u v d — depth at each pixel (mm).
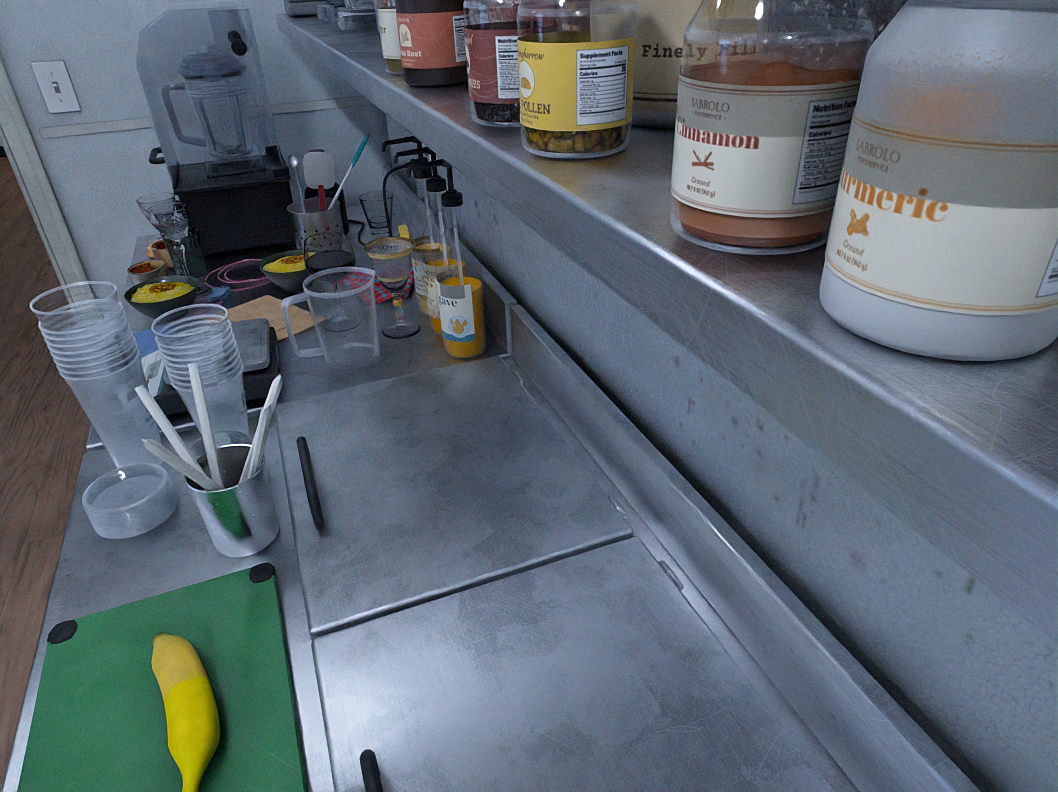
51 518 2291
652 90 443
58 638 733
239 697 667
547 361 1066
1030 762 467
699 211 266
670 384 808
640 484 851
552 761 586
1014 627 455
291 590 795
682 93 258
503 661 671
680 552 791
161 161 1599
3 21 1615
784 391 222
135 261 1719
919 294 186
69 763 617
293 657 718
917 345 193
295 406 1073
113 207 1878
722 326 246
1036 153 161
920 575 520
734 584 696
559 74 375
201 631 735
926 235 179
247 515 811
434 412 1045
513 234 1204
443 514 852
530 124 400
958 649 502
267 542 850
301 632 744
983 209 170
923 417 175
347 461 950
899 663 561
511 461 936
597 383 1007
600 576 758
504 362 1168
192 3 1727
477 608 727
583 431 991
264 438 771
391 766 588
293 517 859
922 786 510
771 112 235
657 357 822
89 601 792
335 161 2027
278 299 1480
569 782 571
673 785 566
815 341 207
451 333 1215
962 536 171
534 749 596
